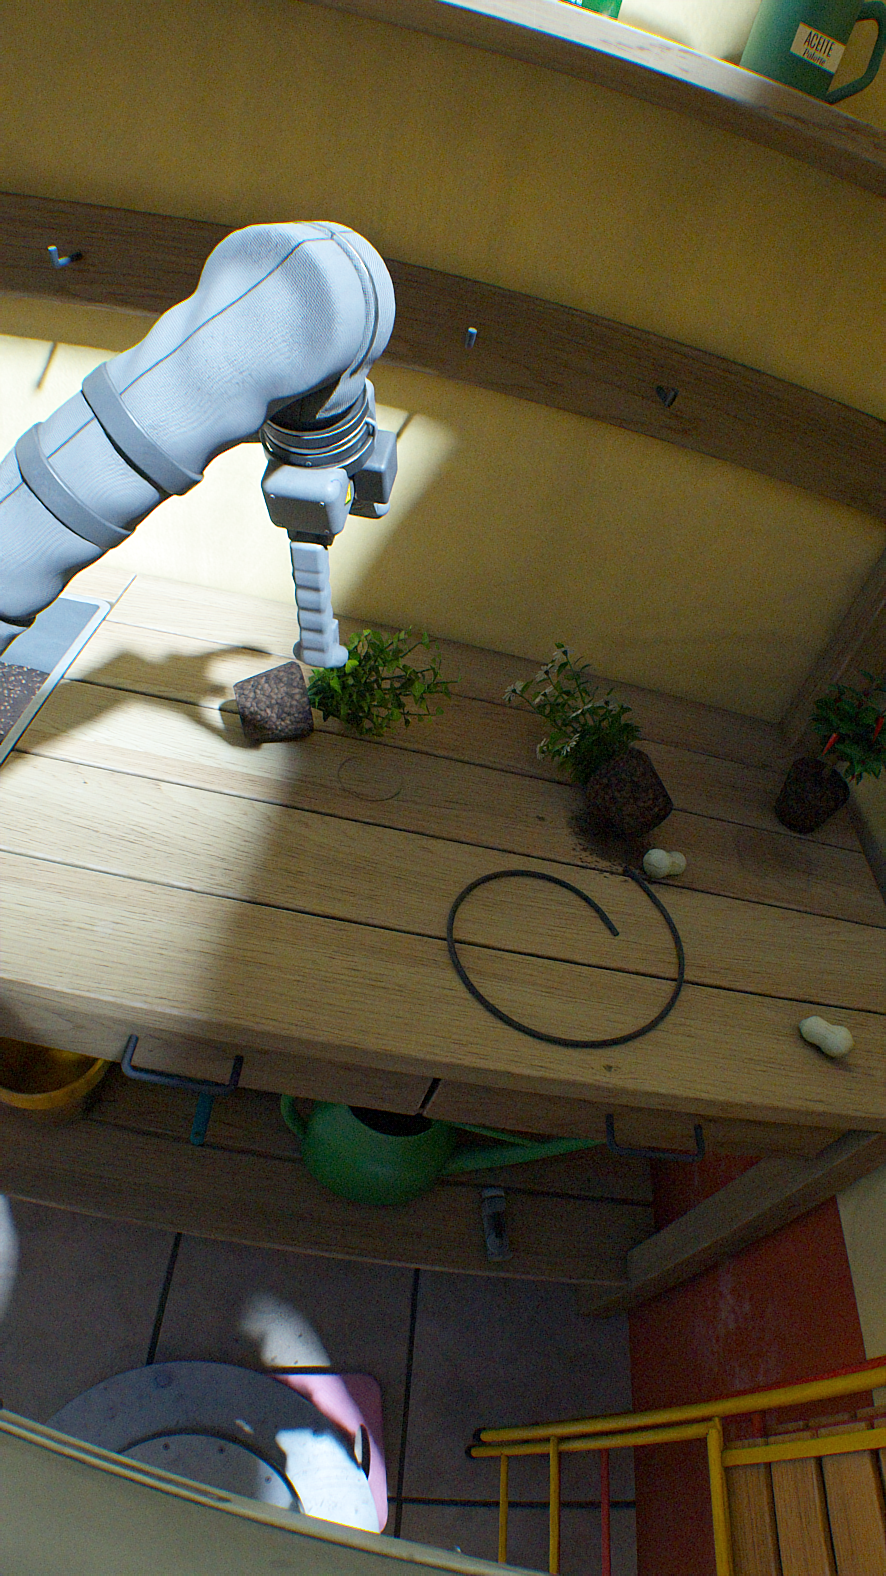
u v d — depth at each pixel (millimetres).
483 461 846
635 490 859
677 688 1047
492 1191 1151
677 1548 925
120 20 553
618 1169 1260
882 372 735
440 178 644
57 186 647
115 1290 1138
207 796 724
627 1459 1118
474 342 730
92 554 398
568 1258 1137
